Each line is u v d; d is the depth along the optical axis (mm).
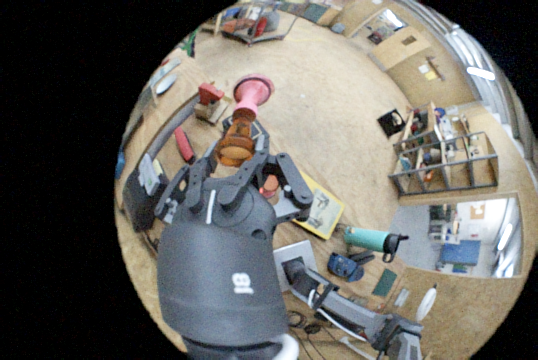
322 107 1495
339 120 1612
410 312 816
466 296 487
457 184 1318
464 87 1499
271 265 56
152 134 114
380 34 2823
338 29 1796
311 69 1454
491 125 918
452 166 1541
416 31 913
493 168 786
